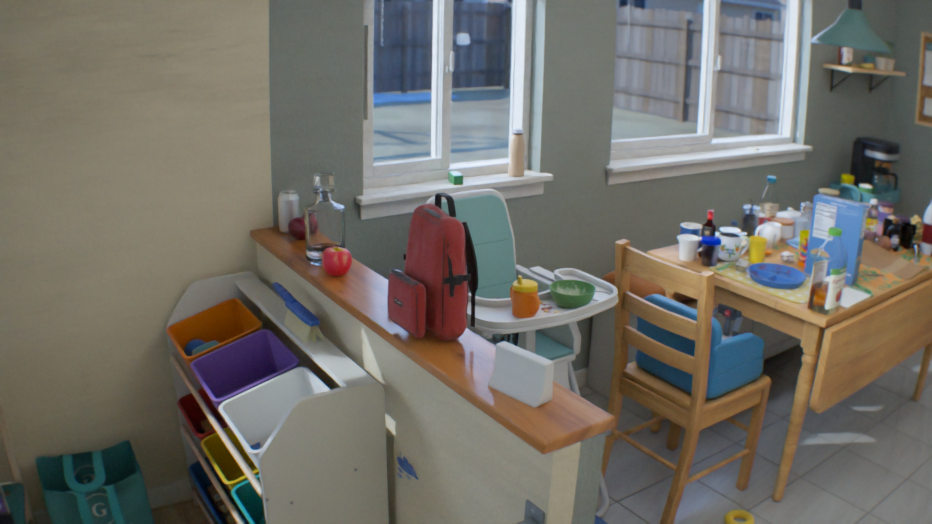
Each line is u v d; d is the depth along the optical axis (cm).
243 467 176.2
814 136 404.6
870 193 392.3
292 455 166.4
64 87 198.1
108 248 218.1
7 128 191.4
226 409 185.0
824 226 256.2
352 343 192.5
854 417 310.7
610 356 329.3
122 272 222.5
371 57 258.3
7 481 214.0
